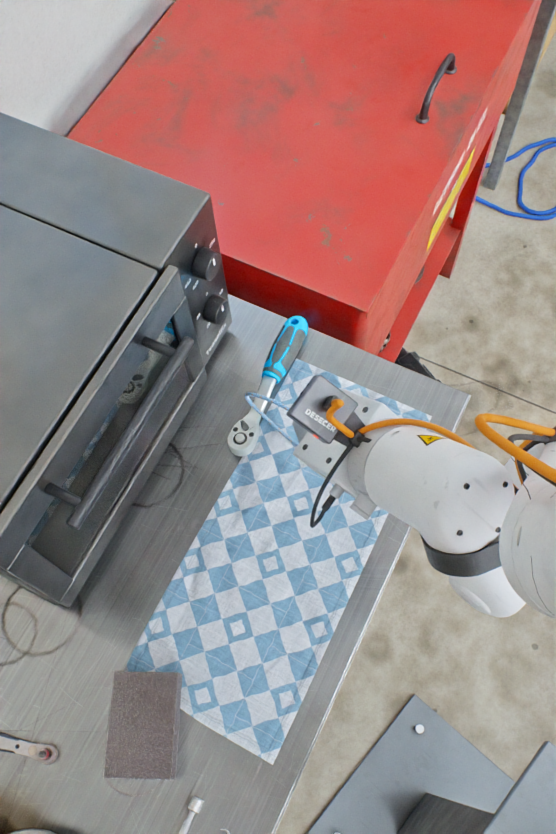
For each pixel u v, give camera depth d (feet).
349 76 3.718
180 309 2.428
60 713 2.543
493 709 5.263
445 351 6.422
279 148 3.543
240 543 2.760
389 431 2.000
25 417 2.085
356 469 2.034
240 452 2.833
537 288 6.653
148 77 3.753
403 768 5.091
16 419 2.083
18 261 2.299
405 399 2.983
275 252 3.303
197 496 2.842
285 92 3.687
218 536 2.773
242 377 3.041
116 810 2.420
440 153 3.504
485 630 5.481
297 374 3.038
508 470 1.950
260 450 2.907
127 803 2.427
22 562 2.139
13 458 2.036
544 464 1.139
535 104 7.528
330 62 3.761
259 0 3.957
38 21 3.447
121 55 4.123
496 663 5.387
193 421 2.968
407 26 3.849
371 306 3.195
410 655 5.425
